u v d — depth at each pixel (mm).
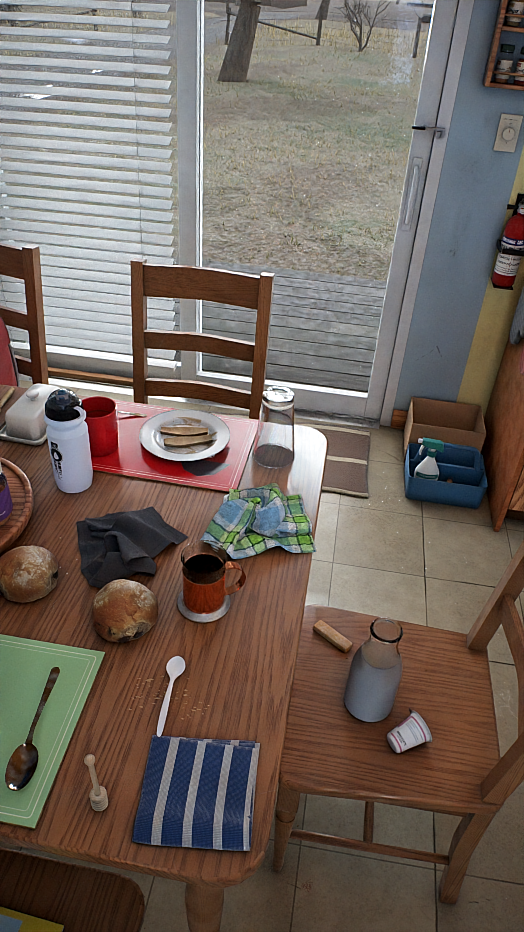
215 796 801
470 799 1122
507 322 2515
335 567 2179
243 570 1041
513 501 2273
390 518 2391
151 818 767
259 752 858
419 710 1258
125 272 2568
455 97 2099
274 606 1059
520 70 1981
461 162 2211
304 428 1473
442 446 2363
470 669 1340
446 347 2617
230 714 900
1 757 825
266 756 854
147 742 860
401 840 1491
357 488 2502
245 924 1337
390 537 2310
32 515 1195
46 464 1317
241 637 1006
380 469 2624
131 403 1506
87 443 1212
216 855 752
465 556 2254
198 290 1717
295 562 1140
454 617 2035
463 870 1283
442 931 1343
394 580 2147
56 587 1063
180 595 1058
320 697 1271
